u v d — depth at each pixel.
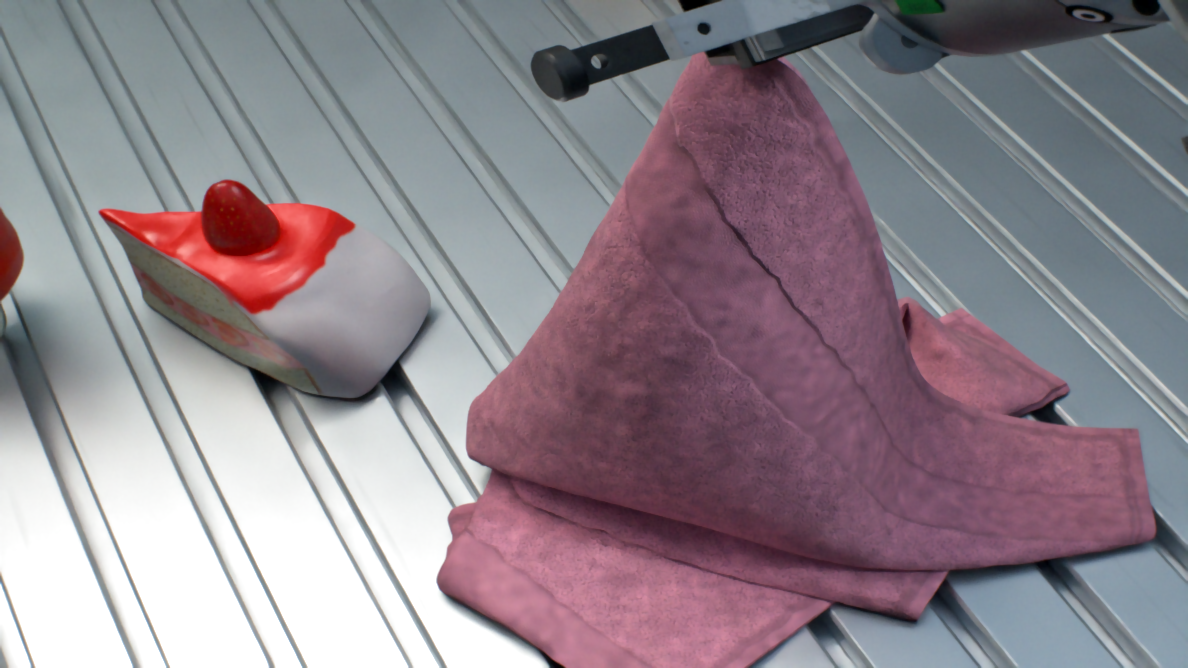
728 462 0.590
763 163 0.512
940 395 0.673
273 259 0.686
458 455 0.693
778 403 0.574
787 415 0.578
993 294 0.745
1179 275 0.750
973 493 0.658
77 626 0.641
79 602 0.649
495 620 0.629
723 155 0.509
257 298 0.678
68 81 0.869
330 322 0.694
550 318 0.585
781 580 0.638
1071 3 0.342
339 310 0.698
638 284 0.544
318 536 0.667
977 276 0.753
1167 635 0.624
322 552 0.662
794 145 0.511
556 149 0.820
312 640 0.634
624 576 0.641
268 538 0.667
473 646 0.631
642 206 0.527
